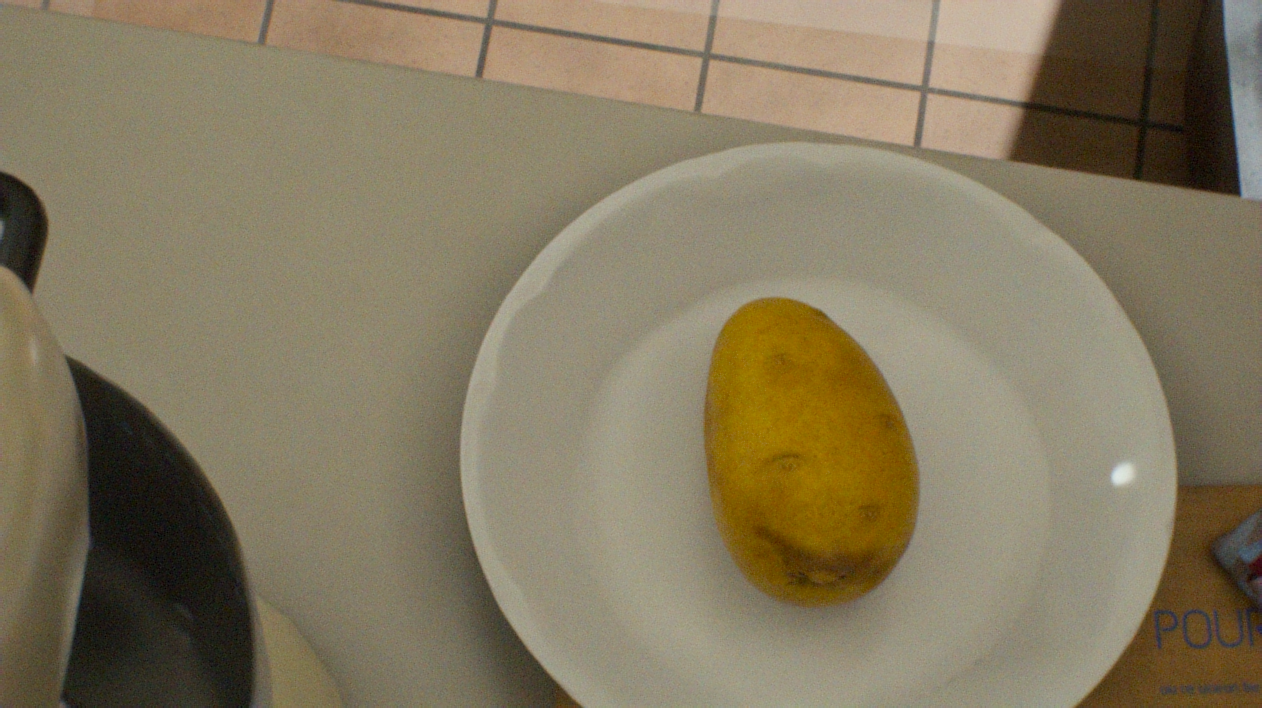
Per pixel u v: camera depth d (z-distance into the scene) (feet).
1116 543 3.272
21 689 2.275
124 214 3.512
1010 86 6.956
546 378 3.360
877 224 3.453
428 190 3.535
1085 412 3.363
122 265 3.488
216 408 3.424
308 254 3.500
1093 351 3.365
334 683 3.228
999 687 3.219
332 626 3.331
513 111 3.577
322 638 3.325
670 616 3.305
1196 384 3.470
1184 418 3.453
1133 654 3.330
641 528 3.349
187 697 3.040
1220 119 6.433
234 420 3.419
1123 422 3.327
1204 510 3.397
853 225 3.457
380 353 3.455
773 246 3.464
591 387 3.403
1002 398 3.426
